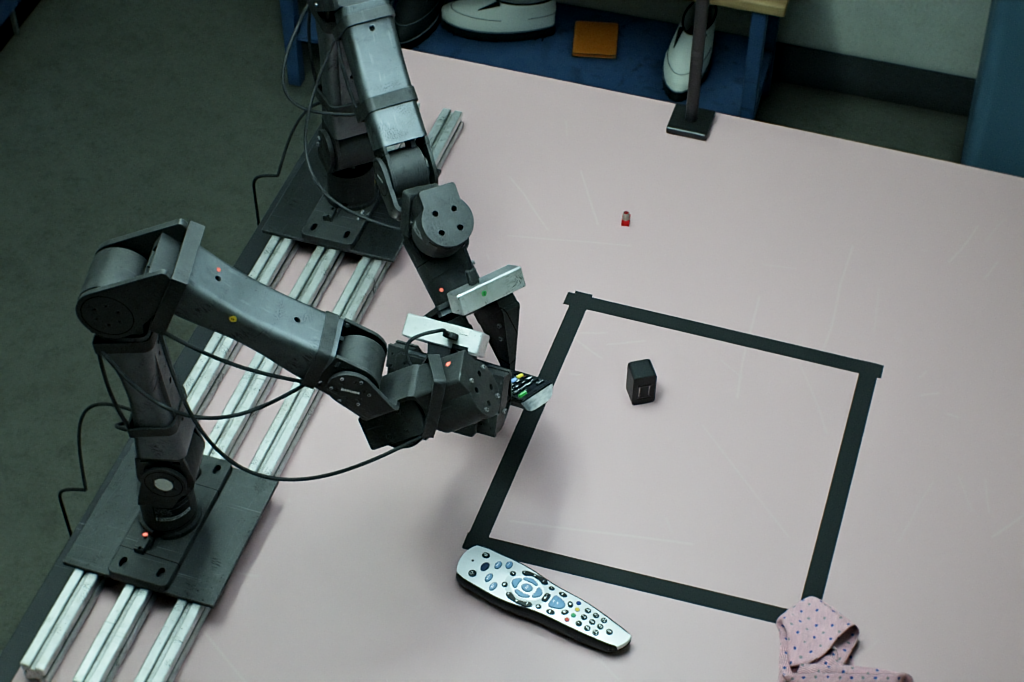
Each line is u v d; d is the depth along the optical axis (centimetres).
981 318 228.5
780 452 213.1
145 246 173.4
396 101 203.1
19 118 379.2
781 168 248.5
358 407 177.7
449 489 209.2
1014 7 306.2
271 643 194.4
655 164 249.0
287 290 231.8
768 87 381.8
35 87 386.5
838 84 383.6
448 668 192.2
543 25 373.6
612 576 200.6
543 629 195.7
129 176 366.1
